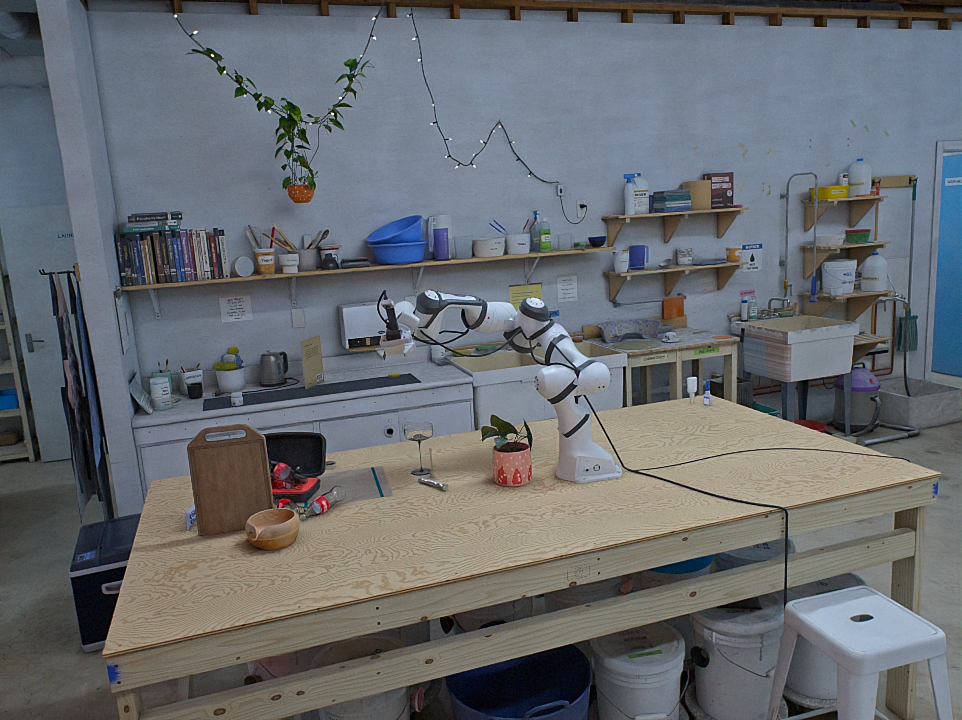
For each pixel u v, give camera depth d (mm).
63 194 6416
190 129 4272
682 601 2201
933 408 5702
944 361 7304
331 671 1889
